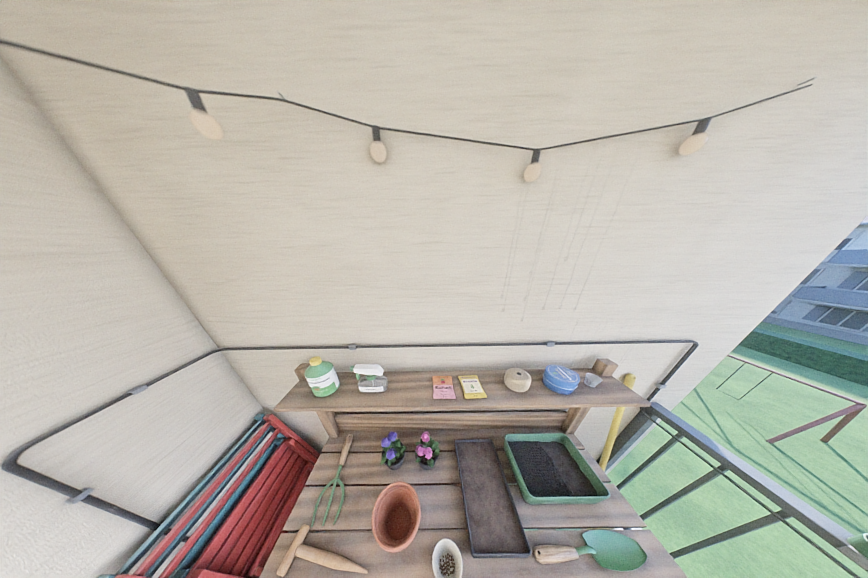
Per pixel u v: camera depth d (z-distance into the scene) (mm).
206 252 485
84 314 393
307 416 837
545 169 402
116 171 402
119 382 435
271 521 681
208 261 497
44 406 349
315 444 955
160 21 305
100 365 410
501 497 587
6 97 326
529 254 490
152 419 485
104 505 400
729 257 495
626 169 402
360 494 619
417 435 807
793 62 328
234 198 427
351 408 524
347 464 705
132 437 451
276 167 399
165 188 417
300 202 431
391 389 587
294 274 515
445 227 458
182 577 475
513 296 549
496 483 621
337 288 536
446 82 339
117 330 434
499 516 546
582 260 498
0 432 313
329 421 747
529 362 679
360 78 337
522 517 560
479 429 827
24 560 328
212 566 519
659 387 720
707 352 658
